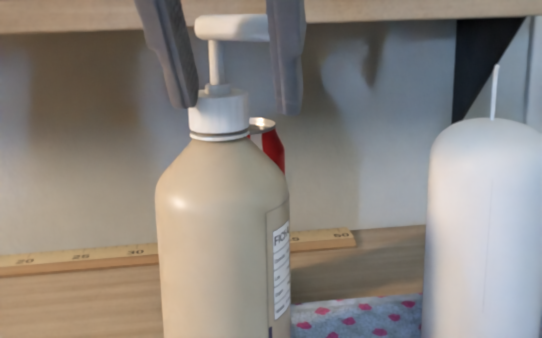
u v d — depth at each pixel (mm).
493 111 322
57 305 443
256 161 296
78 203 539
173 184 290
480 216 303
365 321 400
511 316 313
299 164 556
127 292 460
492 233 303
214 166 287
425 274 346
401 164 568
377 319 402
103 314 428
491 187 298
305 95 541
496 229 302
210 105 287
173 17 244
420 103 556
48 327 413
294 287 460
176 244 289
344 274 479
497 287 309
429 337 344
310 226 572
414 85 552
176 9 247
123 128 529
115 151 532
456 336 325
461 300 319
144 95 524
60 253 522
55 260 508
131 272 494
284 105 265
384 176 569
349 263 499
